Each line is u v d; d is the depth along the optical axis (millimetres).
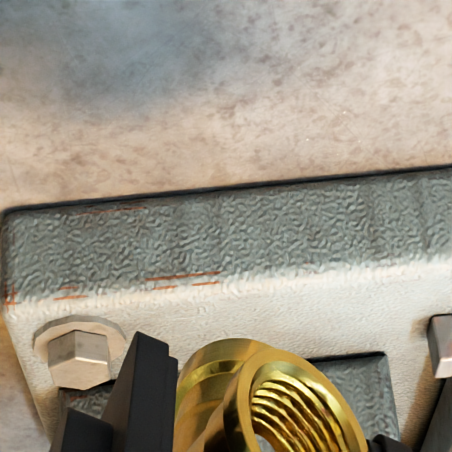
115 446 141
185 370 178
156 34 234
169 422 143
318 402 161
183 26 233
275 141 269
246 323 282
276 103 257
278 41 240
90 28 230
